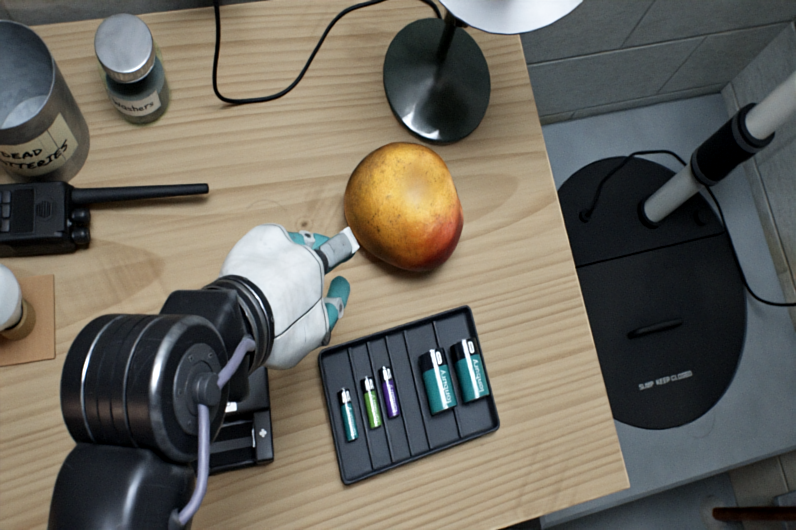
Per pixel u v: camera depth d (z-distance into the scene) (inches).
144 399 13.97
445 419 31.89
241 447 29.66
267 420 29.04
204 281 31.52
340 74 35.27
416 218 29.48
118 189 30.47
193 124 33.21
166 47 33.89
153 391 13.95
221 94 33.83
